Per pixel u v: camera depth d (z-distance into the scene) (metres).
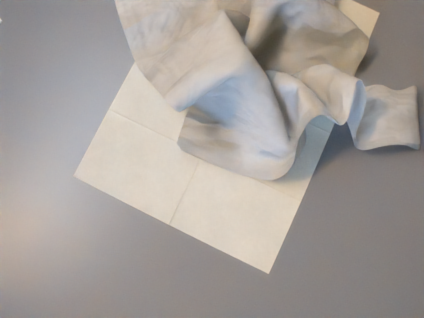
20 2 0.463
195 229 0.413
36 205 0.419
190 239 0.411
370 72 0.443
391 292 0.399
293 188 0.420
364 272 0.403
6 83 0.444
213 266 0.406
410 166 0.423
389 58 0.446
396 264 0.404
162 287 0.403
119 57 0.448
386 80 0.441
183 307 0.399
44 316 0.398
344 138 0.429
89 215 0.416
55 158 0.428
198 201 0.418
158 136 0.431
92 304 0.400
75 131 0.433
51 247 0.411
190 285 0.403
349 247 0.408
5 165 0.427
